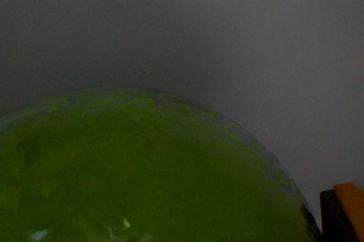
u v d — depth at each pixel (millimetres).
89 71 138
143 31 139
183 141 91
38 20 131
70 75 137
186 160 89
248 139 100
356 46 161
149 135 90
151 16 139
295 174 166
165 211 84
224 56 148
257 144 101
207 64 147
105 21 136
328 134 166
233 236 86
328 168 170
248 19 147
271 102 157
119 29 137
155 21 140
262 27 149
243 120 155
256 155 96
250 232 87
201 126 94
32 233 82
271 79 155
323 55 158
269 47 152
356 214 98
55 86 136
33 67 133
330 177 171
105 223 82
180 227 84
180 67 145
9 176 86
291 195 97
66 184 84
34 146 89
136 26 139
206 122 96
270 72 154
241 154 94
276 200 93
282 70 155
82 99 96
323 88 161
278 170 99
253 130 157
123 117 92
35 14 130
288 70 156
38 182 85
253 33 149
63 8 132
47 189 84
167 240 83
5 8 127
